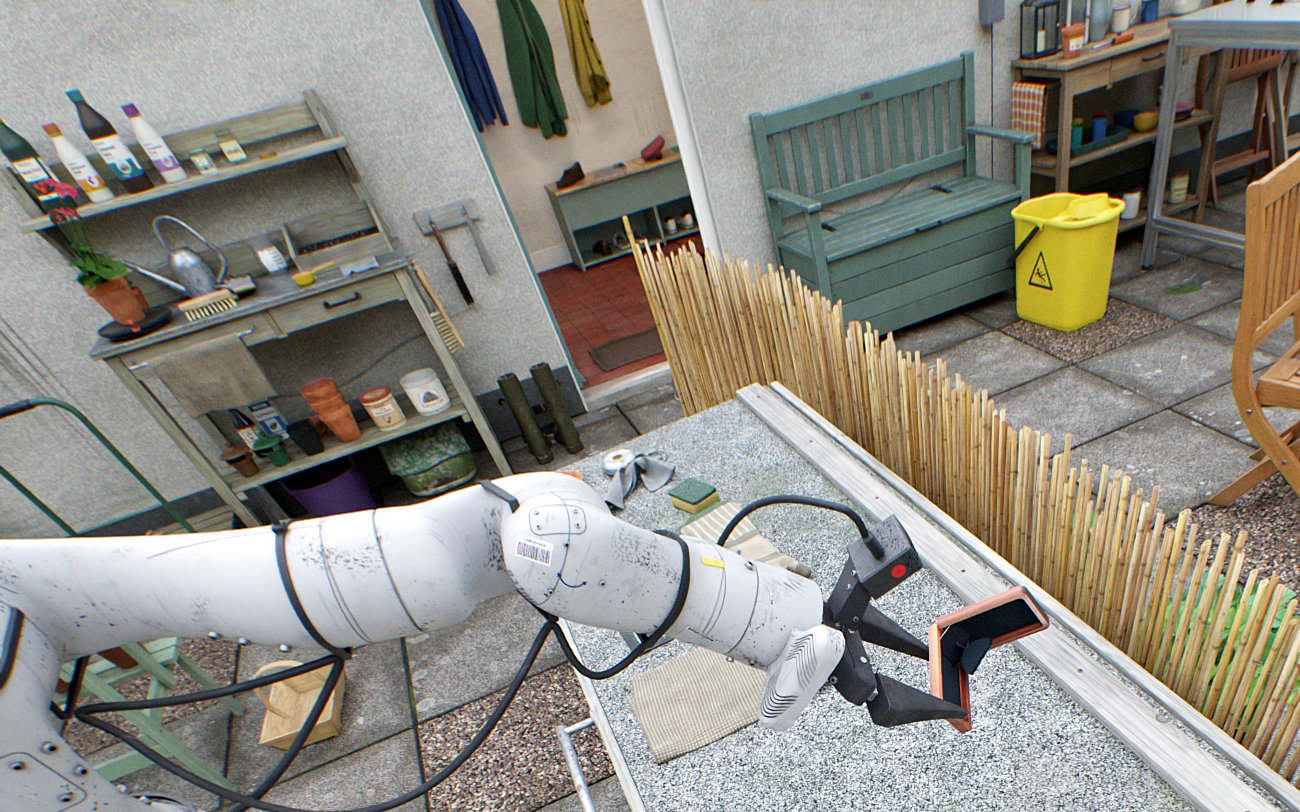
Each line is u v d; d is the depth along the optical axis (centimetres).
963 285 368.4
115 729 41.4
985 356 347.4
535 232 541.5
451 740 229.7
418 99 281.3
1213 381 300.6
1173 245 401.0
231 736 249.6
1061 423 297.4
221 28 250.6
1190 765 91.7
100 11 238.0
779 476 157.6
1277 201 190.9
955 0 335.1
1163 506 251.4
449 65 299.3
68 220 251.2
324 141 272.0
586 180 514.2
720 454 168.5
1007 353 345.9
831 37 324.0
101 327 282.8
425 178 296.0
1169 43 321.3
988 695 107.4
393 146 286.3
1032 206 347.5
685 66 308.9
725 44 310.0
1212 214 422.3
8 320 271.4
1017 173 347.3
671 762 110.3
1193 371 308.4
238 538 39.0
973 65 347.7
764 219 357.0
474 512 44.4
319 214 283.8
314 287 266.5
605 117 518.2
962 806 96.1
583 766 213.6
